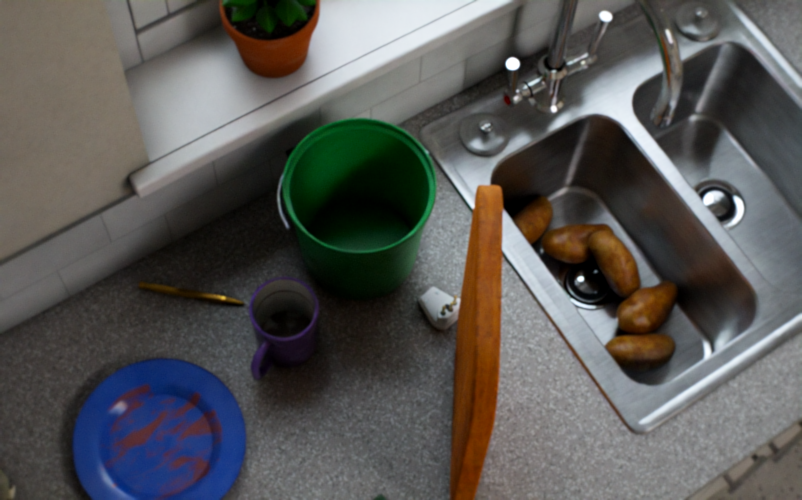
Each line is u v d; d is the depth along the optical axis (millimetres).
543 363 1507
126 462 1433
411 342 1516
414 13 1508
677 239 1667
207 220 1578
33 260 1418
